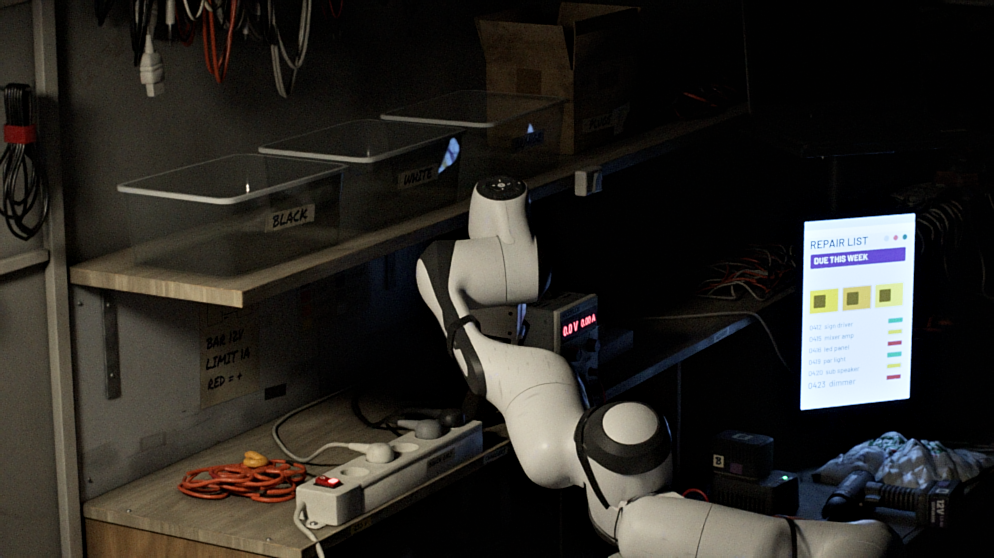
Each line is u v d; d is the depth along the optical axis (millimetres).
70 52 3206
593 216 4553
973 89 5662
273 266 3231
